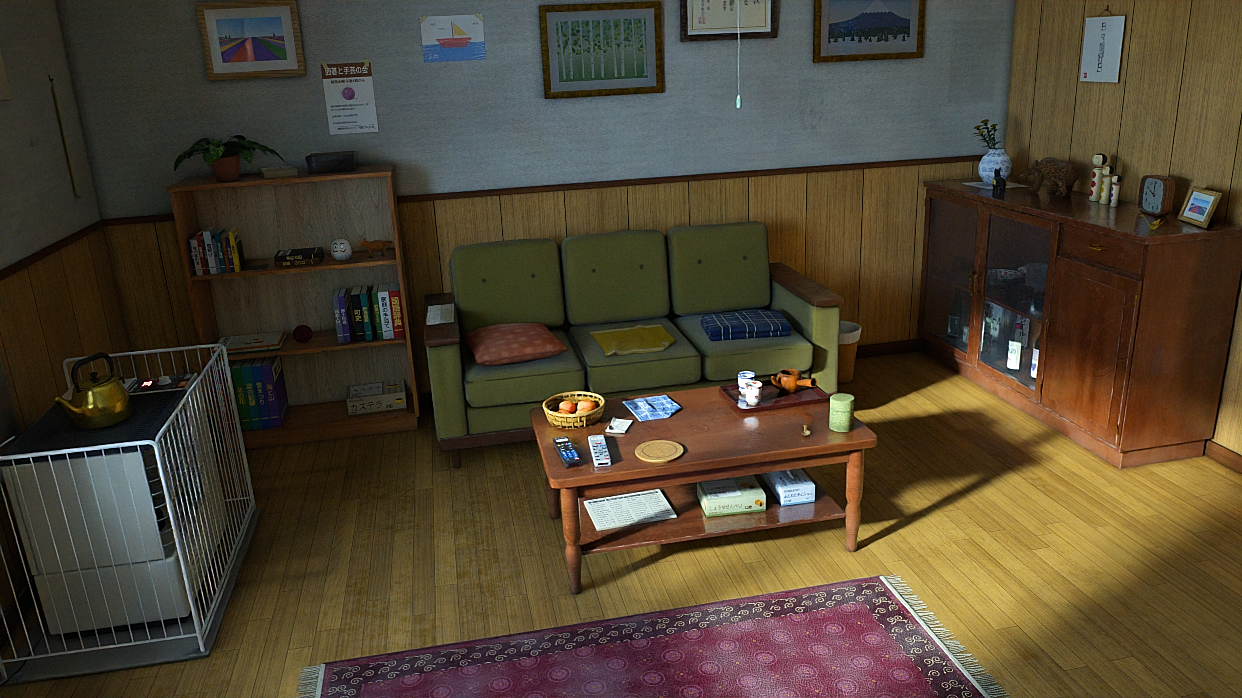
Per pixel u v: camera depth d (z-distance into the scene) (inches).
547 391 150.58
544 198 175.37
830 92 180.28
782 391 133.45
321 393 177.14
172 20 153.52
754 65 175.67
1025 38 180.36
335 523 138.02
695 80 174.29
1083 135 167.08
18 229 128.07
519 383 149.22
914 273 196.07
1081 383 146.85
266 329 171.34
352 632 111.26
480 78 166.40
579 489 112.91
